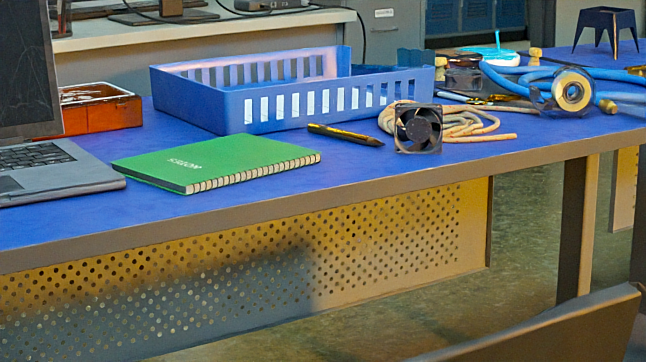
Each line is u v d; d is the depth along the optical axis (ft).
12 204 3.766
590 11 6.902
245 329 5.825
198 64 5.463
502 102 5.441
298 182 4.073
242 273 5.732
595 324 2.488
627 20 6.961
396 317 9.153
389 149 4.550
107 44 8.182
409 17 14.214
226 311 5.729
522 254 10.637
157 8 9.535
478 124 4.813
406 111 4.453
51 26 8.773
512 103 5.419
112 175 3.994
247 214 3.832
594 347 2.531
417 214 6.333
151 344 5.510
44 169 4.082
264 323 5.888
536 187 12.907
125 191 3.965
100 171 4.049
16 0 4.521
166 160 4.240
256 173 4.129
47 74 4.571
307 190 3.971
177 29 8.494
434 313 9.229
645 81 5.914
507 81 5.556
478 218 6.624
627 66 6.353
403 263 6.358
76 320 5.232
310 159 4.287
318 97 4.912
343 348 8.556
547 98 5.409
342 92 5.579
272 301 5.885
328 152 4.504
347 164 4.320
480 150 4.534
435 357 2.218
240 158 4.263
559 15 19.086
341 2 13.553
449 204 6.459
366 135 4.611
